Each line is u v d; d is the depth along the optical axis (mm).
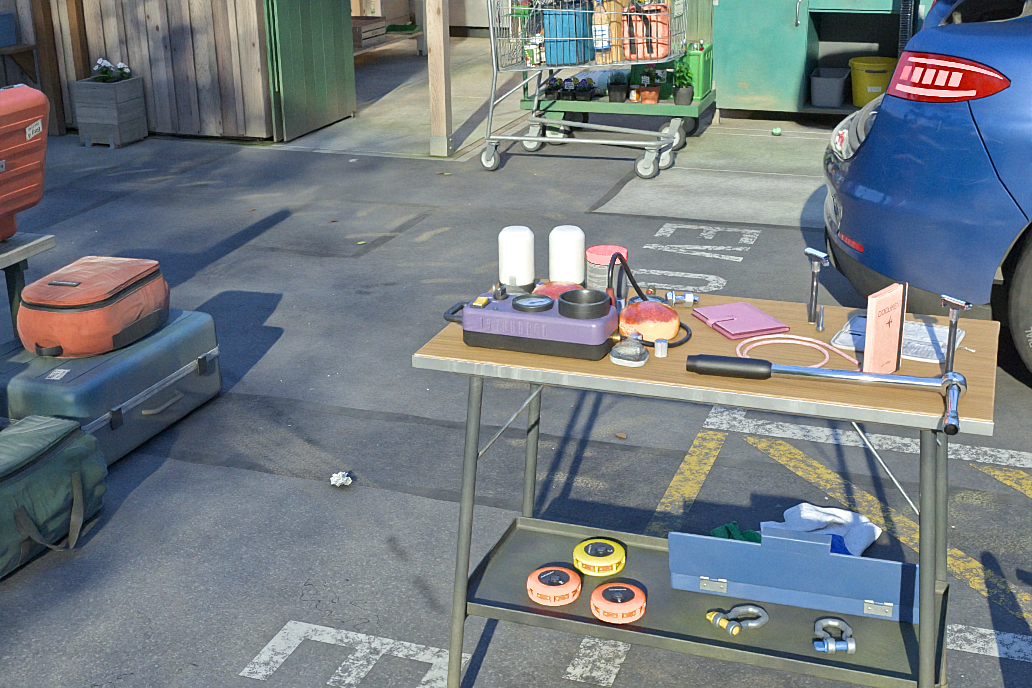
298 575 3080
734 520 3301
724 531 3207
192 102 7618
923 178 3826
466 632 2847
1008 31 3704
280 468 3613
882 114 3927
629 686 2656
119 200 6423
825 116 8142
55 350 3588
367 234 5795
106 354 3680
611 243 5610
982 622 2855
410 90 9191
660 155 6827
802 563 2411
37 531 3092
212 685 2679
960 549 3150
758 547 2420
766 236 5677
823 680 2666
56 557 3175
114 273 3749
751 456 3644
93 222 6047
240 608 2950
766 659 2288
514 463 3623
